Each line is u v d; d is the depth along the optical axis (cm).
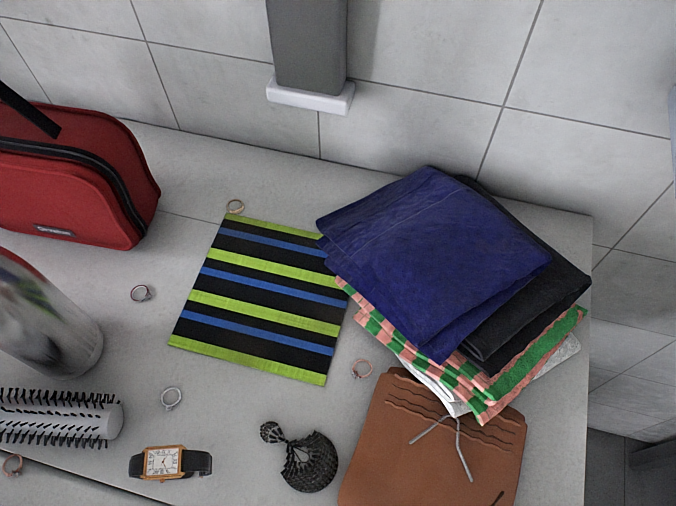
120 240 57.3
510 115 52.5
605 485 125.7
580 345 52.6
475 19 44.5
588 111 49.5
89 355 50.5
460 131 56.2
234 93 60.4
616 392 107.7
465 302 49.0
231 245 59.8
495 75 48.8
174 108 65.7
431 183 58.8
